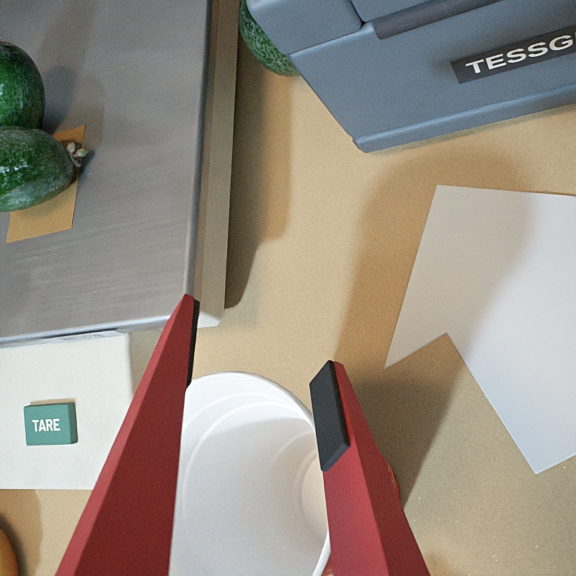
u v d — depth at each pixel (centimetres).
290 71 34.0
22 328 33.8
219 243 34.4
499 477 26.4
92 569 8.7
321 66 26.3
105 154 34.7
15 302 34.6
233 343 34.5
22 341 34.0
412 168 32.4
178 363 13.5
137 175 33.0
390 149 33.4
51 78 39.0
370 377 30.3
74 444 33.9
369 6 23.1
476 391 27.8
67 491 36.9
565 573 24.4
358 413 15.9
